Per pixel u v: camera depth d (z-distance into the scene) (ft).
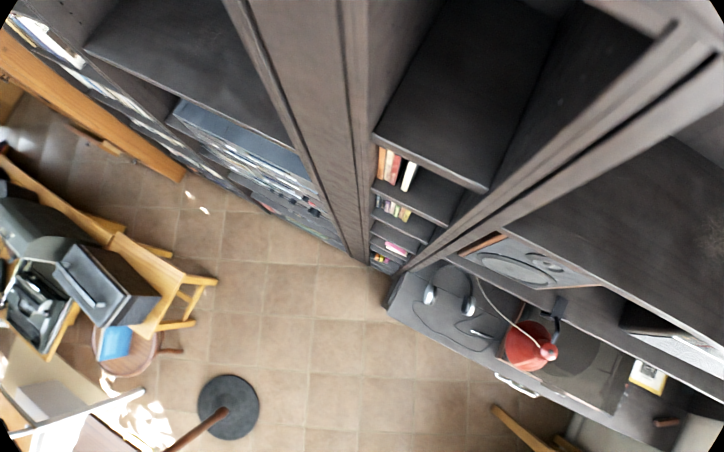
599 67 0.666
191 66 2.119
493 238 1.916
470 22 1.391
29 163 7.529
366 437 6.286
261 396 6.459
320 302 6.794
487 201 1.271
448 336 4.186
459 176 1.261
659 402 3.947
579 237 1.502
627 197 1.535
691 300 1.433
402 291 4.301
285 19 0.871
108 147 6.782
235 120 2.037
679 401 3.935
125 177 7.389
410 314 4.245
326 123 1.377
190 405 6.432
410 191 1.931
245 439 6.299
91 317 4.296
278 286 6.868
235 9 0.905
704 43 0.391
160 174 7.384
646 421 3.907
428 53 1.362
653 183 1.547
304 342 6.649
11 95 7.616
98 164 7.468
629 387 3.950
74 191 7.351
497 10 1.403
